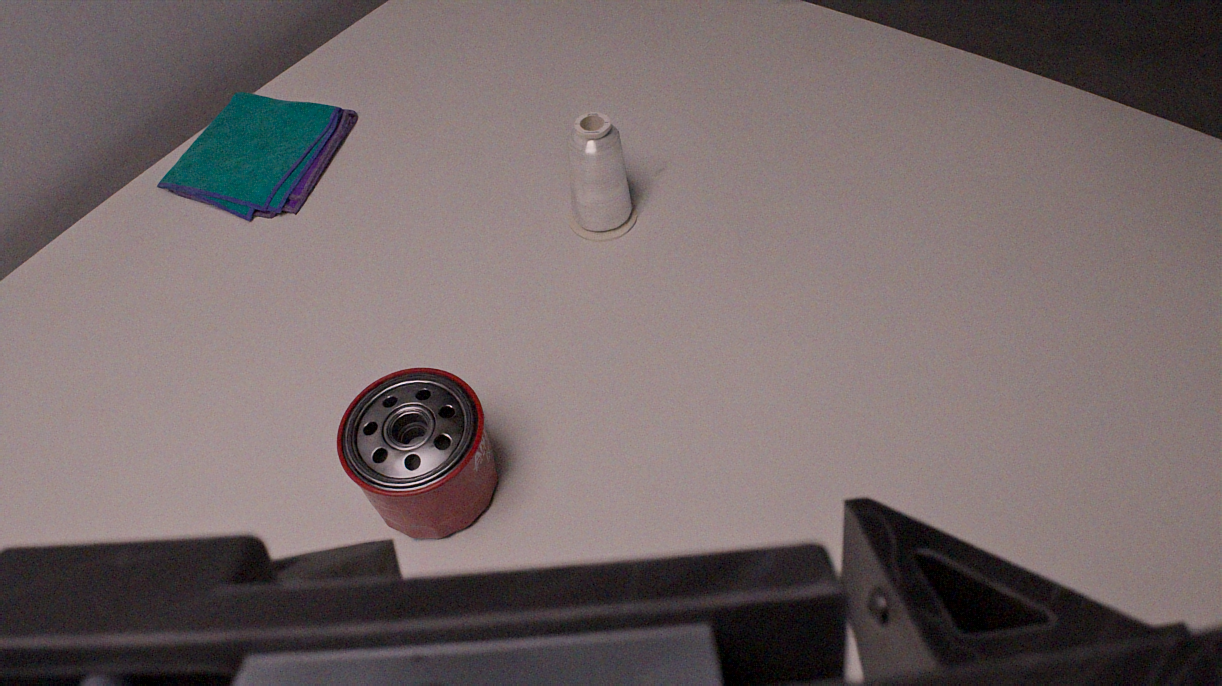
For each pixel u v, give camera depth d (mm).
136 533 604
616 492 603
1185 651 55
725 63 923
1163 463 584
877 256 728
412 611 68
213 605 71
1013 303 686
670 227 767
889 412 629
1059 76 2085
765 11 986
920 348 664
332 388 678
